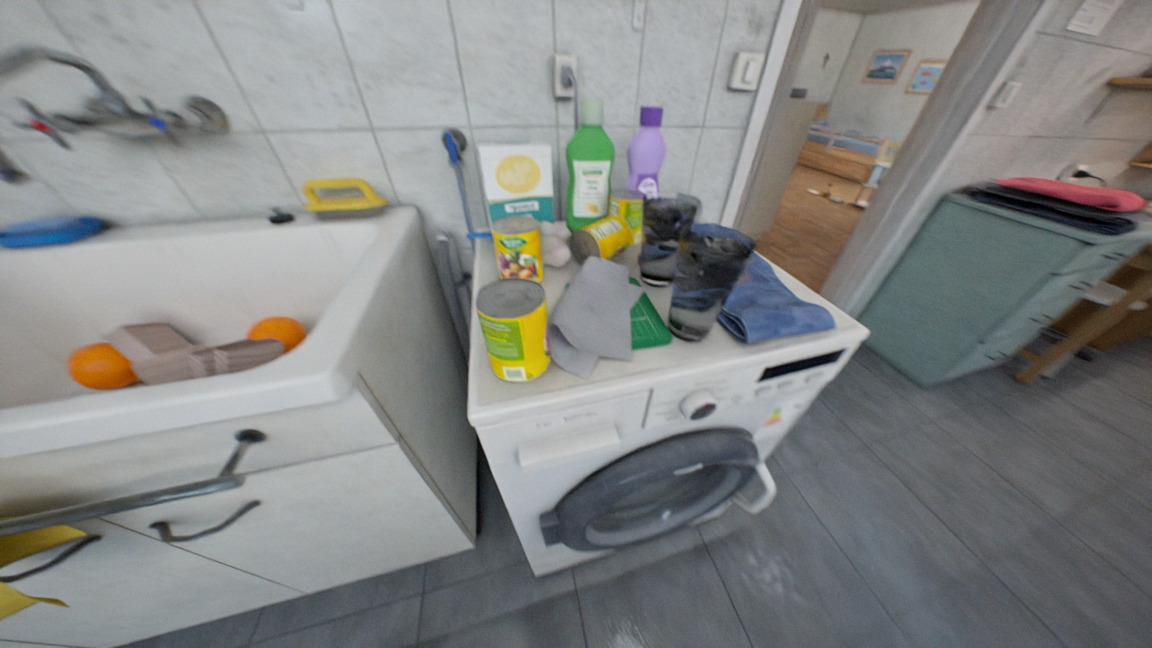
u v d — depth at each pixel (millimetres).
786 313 434
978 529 971
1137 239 1036
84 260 556
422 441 566
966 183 1277
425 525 654
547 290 523
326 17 528
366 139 650
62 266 551
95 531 405
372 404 412
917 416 1321
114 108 472
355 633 750
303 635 741
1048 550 924
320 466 449
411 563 763
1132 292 1160
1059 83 1081
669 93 760
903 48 4583
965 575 875
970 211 1206
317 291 712
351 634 748
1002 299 1155
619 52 681
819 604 822
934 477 1107
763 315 428
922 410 1346
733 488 670
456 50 605
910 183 1241
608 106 742
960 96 1053
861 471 1122
